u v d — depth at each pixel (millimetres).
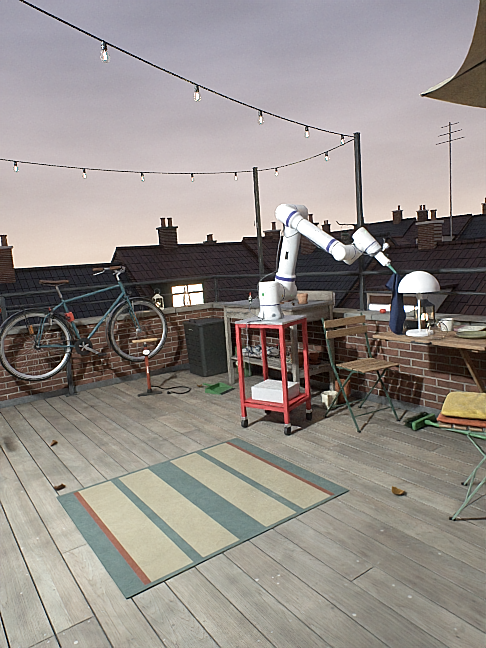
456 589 1800
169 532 2312
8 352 4756
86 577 2022
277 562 2043
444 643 1560
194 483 2811
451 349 3457
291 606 1771
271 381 3809
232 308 4833
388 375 3957
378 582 1868
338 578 1907
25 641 1692
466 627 1618
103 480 2947
